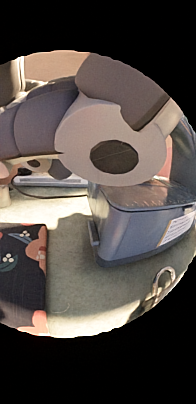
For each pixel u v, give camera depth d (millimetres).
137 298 51
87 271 108
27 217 212
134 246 81
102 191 104
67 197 297
